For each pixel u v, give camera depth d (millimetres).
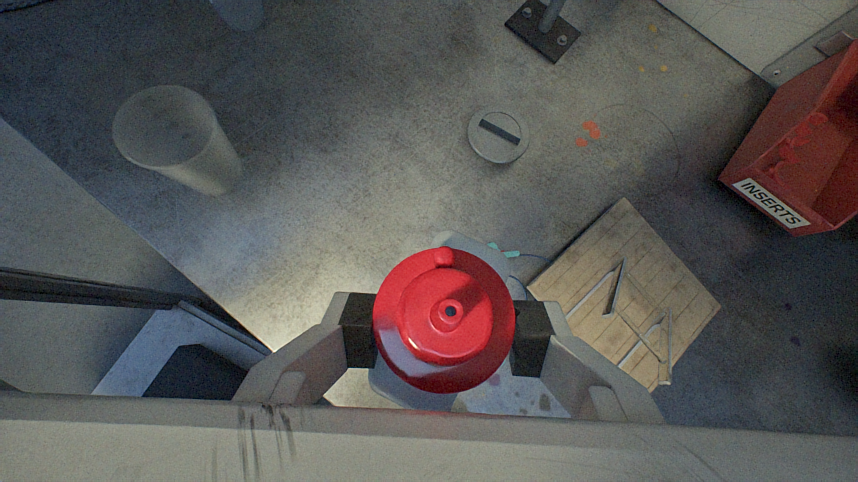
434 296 89
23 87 349
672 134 434
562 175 402
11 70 351
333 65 397
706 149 435
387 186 373
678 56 463
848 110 413
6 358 1055
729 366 374
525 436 63
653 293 363
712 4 445
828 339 396
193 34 385
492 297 103
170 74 371
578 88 432
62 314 1098
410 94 401
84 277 1129
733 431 66
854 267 422
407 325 87
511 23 436
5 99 344
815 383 382
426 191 377
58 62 359
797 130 420
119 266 1149
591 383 87
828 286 412
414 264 105
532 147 405
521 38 438
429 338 86
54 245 1140
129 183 341
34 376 1054
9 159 1182
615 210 376
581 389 91
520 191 391
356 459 59
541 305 108
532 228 382
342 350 102
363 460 59
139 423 63
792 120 363
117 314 1117
